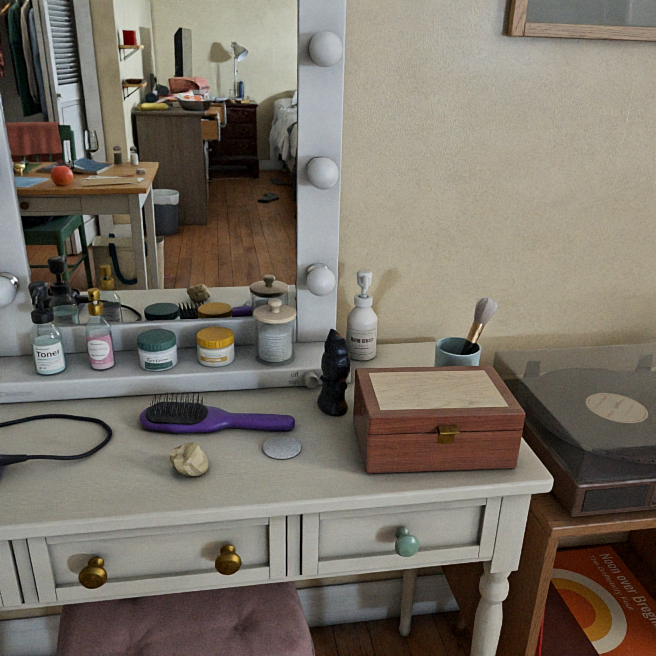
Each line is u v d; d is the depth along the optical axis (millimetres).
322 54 924
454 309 1288
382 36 1066
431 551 908
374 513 865
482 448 868
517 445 871
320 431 966
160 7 928
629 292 1337
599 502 968
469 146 1163
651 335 1388
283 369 1072
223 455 904
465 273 1261
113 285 1078
